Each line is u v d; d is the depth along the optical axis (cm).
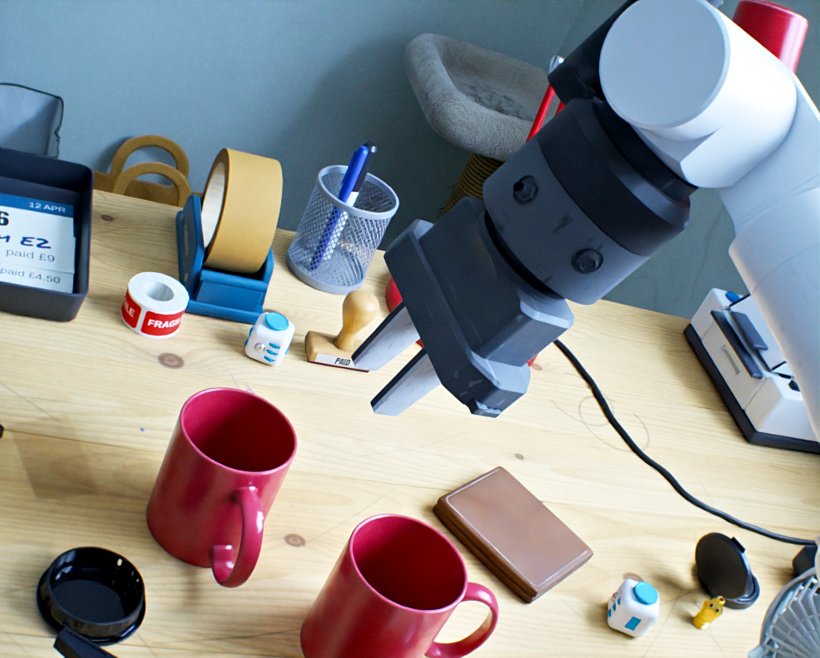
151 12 187.7
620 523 95.2
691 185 53.0
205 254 94.4
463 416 98.3
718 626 89.4
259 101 204.5
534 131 101.3
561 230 52.7
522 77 198.4
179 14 189.2
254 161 93.8
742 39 47.3
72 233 94.4
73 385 81.2
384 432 92.0
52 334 84.6
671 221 52.5
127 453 78.2
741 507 104.8
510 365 58.8
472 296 57.1
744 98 47.7
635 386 114.6
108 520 72.6
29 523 69.5
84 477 74.7
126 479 76.2
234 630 69.8
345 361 95.7
